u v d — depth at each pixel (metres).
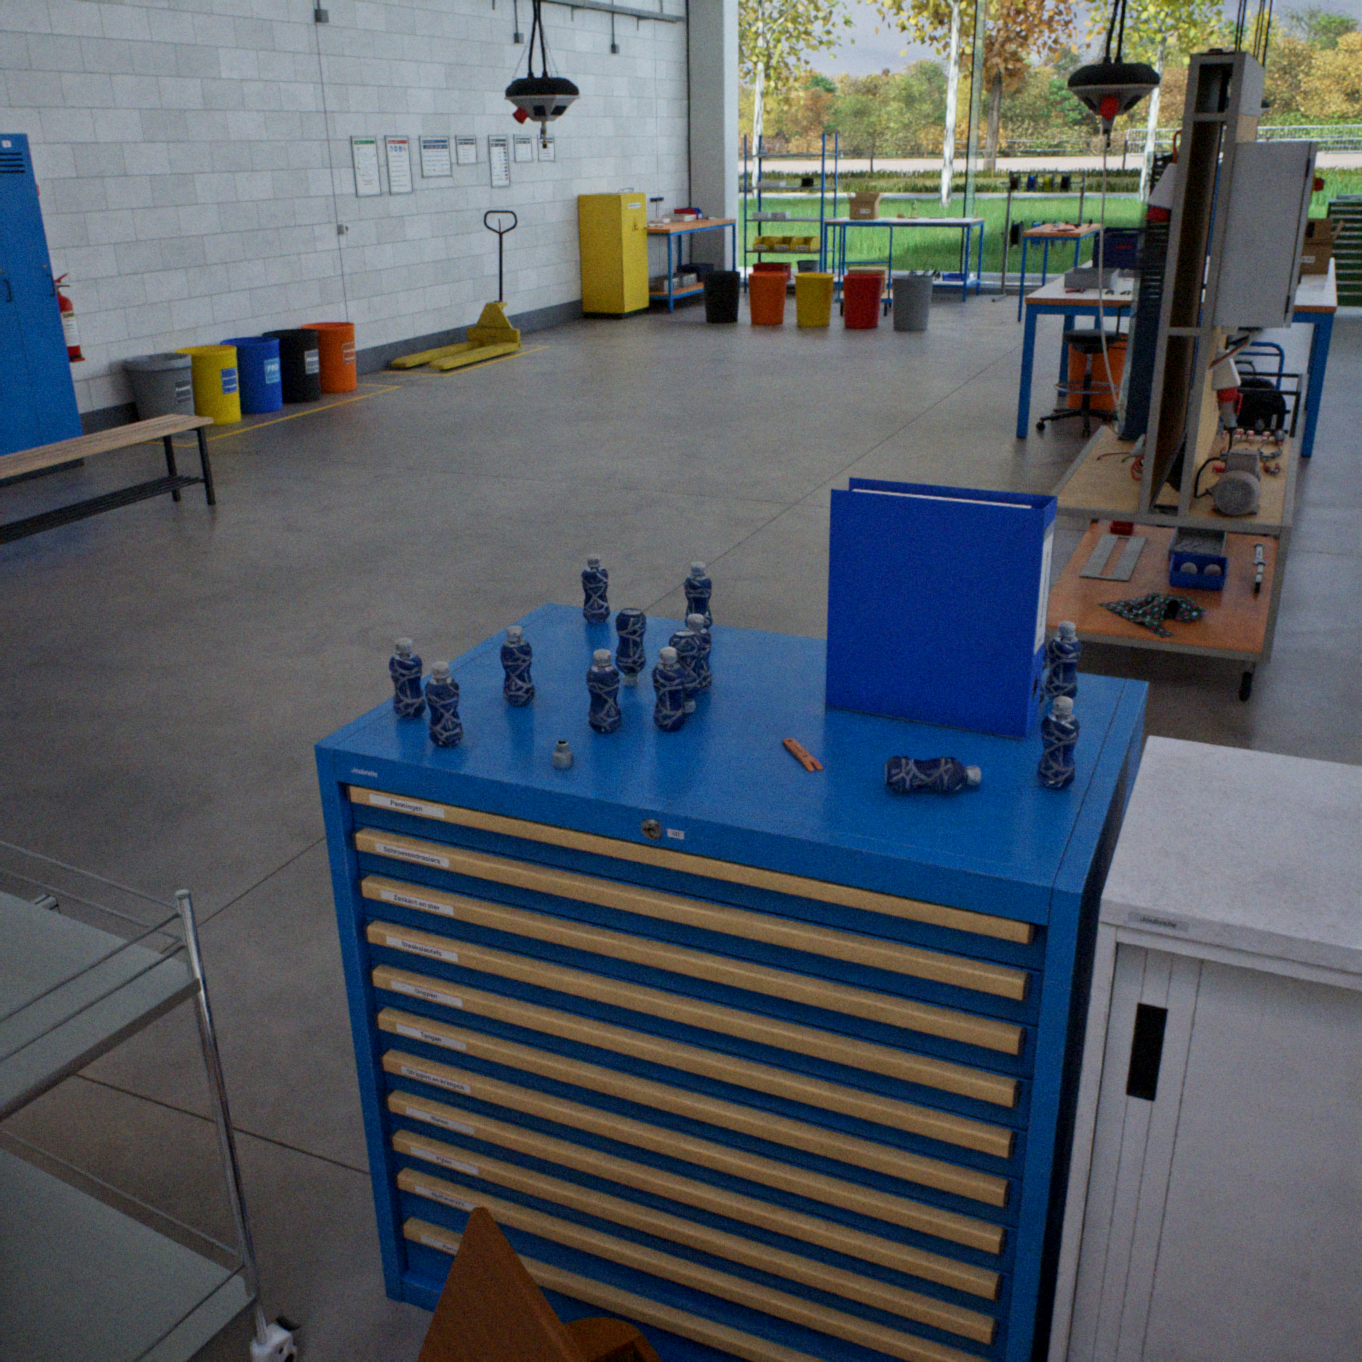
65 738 4.316
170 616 5.426
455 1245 2.082
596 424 8.963
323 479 7.614
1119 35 5.128
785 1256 1.821
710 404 9.571
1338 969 1.350
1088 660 4.804
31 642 5.166
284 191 9.951
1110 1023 1.510
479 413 9.398
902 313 12.963
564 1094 1.897
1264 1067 1.452
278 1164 2.492
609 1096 1.862
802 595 5.540
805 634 5.105
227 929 3.245
